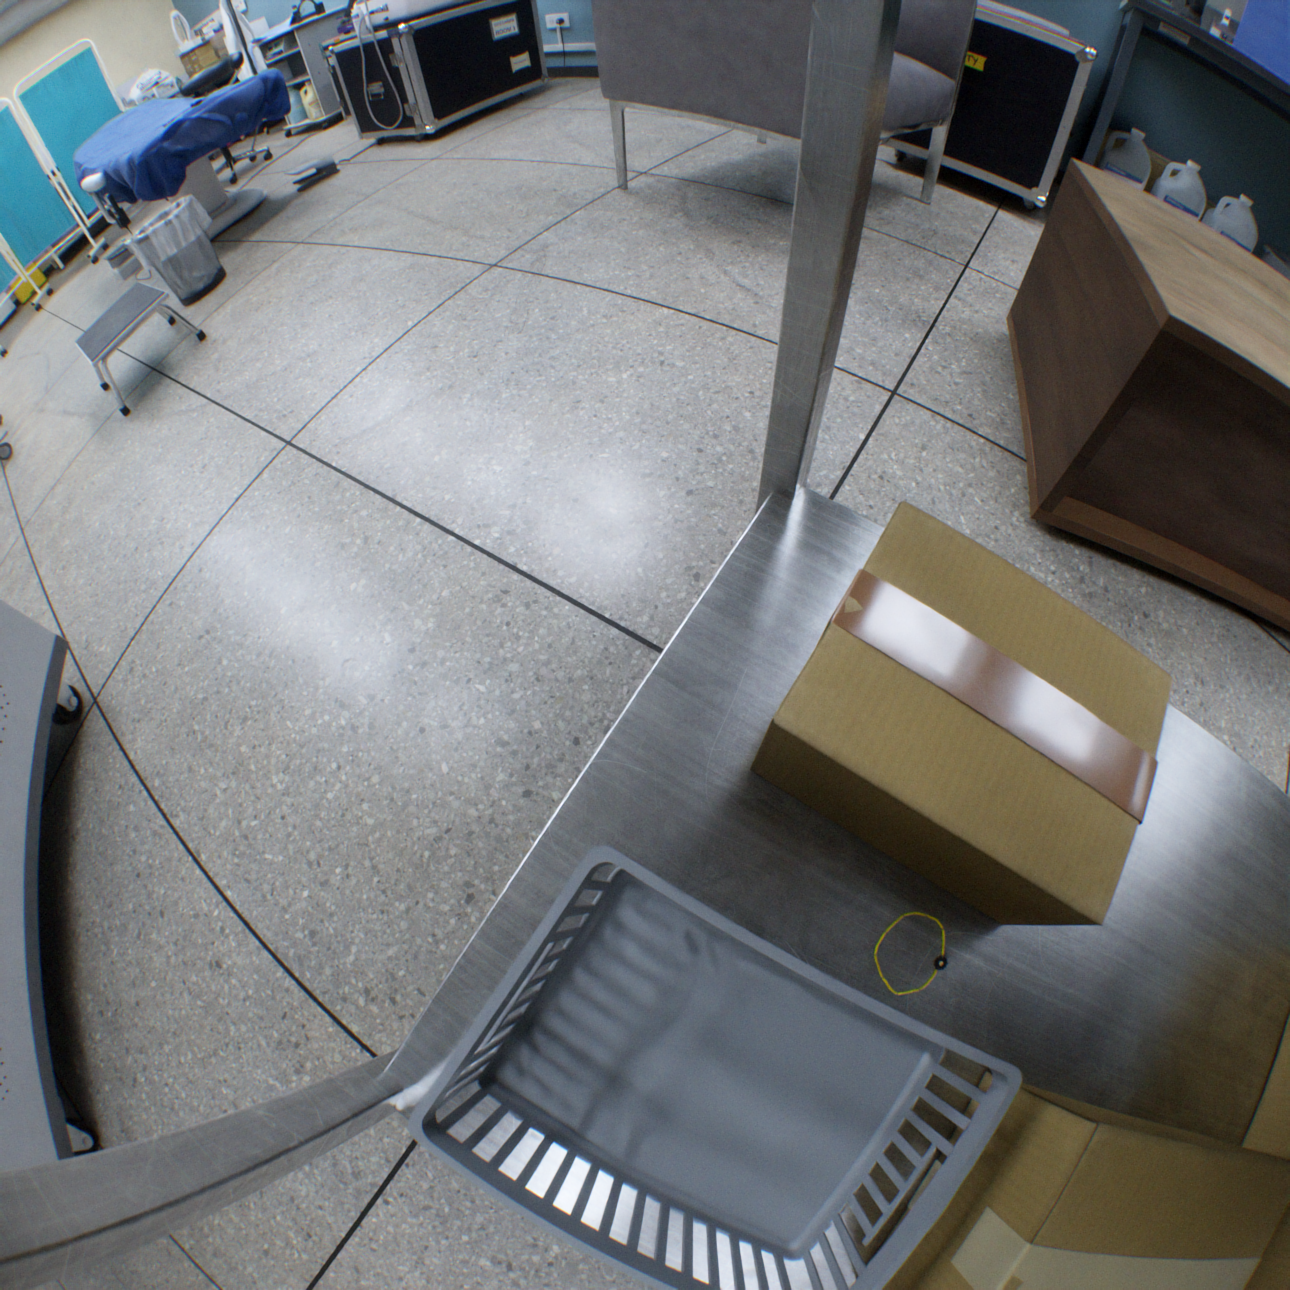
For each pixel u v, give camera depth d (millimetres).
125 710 771
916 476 876
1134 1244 171
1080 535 787
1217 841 412
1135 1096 330
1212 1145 207
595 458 906
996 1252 204
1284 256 901
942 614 362
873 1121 352
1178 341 471
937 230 1231
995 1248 207
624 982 406
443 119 1656
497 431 942
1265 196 907
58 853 666
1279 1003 332
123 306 1042
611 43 879
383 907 655
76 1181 91
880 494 863
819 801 422
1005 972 393
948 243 1201
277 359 1110
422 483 906
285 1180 494
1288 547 617
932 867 391
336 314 1160
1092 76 1018
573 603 806
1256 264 545
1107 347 570
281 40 1626
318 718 754
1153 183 1085
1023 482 873
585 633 788
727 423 926
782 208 1256
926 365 986
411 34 1226
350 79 1457
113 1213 93
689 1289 220
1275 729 679
